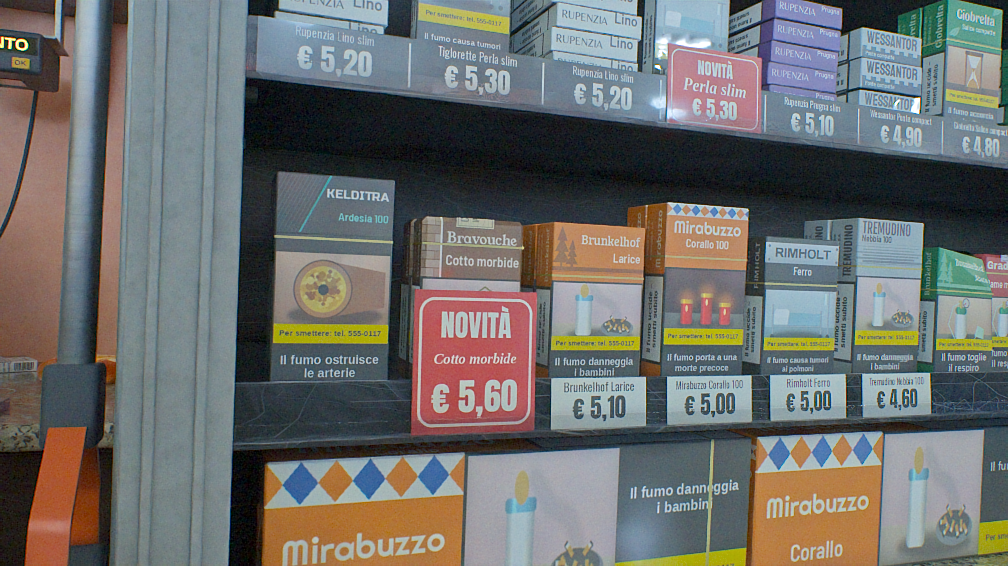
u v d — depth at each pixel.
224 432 0.285
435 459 0.379
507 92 0.374
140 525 0.274
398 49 0.355
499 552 0.392
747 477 0.448
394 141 0.511
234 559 0.464
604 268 0.405
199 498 0.280
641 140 0.470
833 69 0.459
